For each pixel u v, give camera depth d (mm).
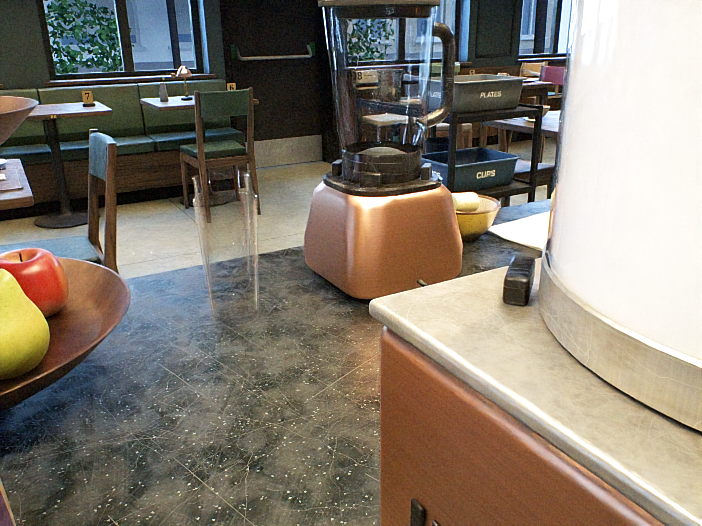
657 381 170
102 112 3930
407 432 247
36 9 4392
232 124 5333
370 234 710
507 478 196
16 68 4439
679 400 166
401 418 249
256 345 649
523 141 7013
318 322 698
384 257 717
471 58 6366
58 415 535
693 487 146
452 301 248
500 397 188
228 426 516
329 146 5944
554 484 177
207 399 555
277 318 709
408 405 242
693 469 152
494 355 207
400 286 740
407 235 728
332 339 659
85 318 611
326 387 571
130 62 4934
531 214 1088
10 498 440
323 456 478
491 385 192
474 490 213
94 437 505
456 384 213
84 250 2288
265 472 462
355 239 716
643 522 153
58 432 512
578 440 165
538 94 5397
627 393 180
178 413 535
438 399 222
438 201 743
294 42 5608
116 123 4745
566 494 174
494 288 260
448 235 758
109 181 2130
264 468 466
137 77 4882
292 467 467
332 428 512
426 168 749
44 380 468
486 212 912
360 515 420
